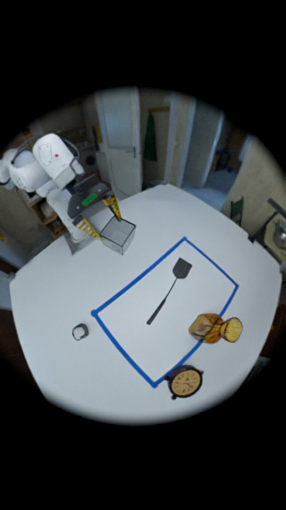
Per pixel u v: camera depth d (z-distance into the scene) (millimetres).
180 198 794
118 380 272
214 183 2703
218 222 652
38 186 206
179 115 830
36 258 569
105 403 214
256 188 794
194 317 385
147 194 827
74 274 507
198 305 409
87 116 1882
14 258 1109
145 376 279
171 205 743
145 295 448
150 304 428
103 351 335
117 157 1323
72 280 491
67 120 1851
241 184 928
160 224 646
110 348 342
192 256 528
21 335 332
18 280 491
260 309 345
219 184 2699
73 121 1981
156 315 389
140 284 473
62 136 2120
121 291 461
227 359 269
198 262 510
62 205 391
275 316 416
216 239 577
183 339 345
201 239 580
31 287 470
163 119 1016
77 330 375
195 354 307
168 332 366
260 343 263
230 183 2869
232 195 1113
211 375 247
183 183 2551
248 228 1160
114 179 1836
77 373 278
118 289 466
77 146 2768
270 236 640
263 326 299
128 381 270
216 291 429
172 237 593
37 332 353
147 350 335
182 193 837
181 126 951
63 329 373
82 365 299
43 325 374
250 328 313
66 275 505
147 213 701
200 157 1886
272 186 618
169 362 303
